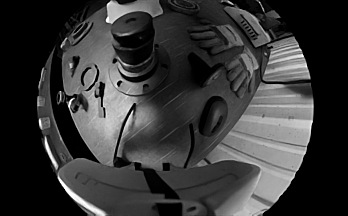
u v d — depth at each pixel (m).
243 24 0.246
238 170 0.065
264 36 0.190
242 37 0.285
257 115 0.235
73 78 0.132
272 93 0.249
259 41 0.242
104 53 0.158
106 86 0.165
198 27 0.195
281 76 0.235
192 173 0.080
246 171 0.054
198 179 0.067
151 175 0.066
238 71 0.224
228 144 0.264
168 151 0.200
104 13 0.131
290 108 0.119
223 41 0.213
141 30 0.063
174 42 0.202
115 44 0.075
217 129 0.198
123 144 0.175
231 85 0.233
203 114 0.209
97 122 0.160
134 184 0.053
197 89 0.216
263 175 0.088
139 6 0.114
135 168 0.106
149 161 0.189
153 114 0.192
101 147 0.160
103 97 0.164
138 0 0.091
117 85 0.159
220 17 0.253
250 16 0.165
